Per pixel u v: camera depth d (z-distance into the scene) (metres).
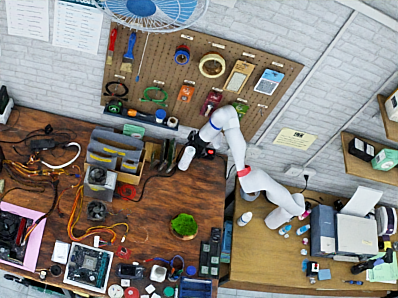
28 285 1.536
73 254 1.519
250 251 1.993
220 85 1.575
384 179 1.691
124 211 1.719
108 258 1.567
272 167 2.149
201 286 1.632
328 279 2.030
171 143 1.931
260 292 2.657
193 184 1.902
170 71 1.529
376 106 1.596
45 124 1.820
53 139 1.760
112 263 1.574
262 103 1.647
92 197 1.705
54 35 1.407
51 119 1.845
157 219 1.748
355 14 1.179
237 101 1.653
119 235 1.652
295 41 1.347
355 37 1.281
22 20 1.335
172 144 1.907
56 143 1.762
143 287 1.558
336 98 1.590
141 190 1.801
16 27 1.366
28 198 1.598
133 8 0.929
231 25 1.319
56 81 1.663
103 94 1.627
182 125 1.883
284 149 1.979
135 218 1.718
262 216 2.128
